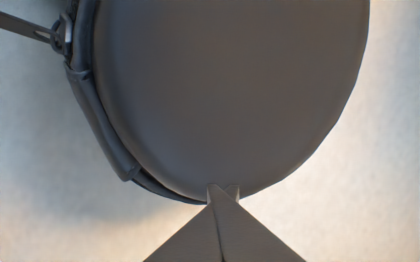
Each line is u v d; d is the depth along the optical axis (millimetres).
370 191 295
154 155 221
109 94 214
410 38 280
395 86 284
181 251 139
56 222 254
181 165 223
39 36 217
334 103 235
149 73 211
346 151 285
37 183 247
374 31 274
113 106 215
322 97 231
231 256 137
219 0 210
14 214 248
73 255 259
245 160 229
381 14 273
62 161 248
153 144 219
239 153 227
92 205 256
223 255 137
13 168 243
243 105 222
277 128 229
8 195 245
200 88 216
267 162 232
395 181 298
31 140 242
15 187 245
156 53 210
